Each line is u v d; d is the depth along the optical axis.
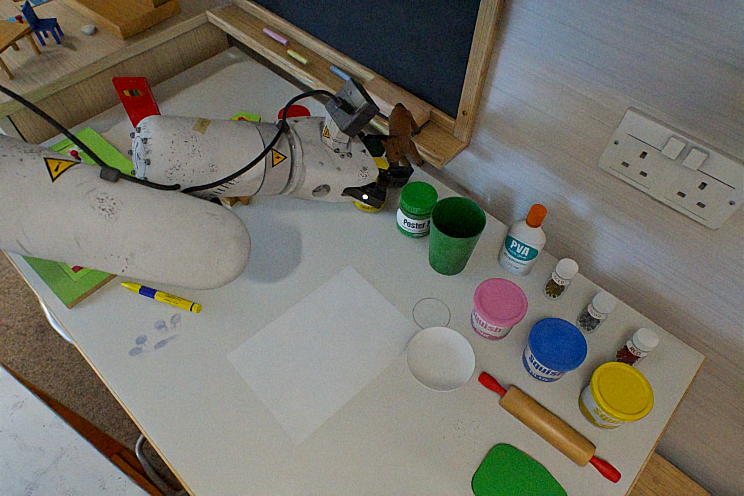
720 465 0.781
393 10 0.681
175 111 0.903
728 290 0.588
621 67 0.520
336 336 0.648
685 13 0.451
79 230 0.351
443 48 0.659
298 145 0.499
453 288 0.694
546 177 0.680
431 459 0.562
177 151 0.421
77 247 0.354
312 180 0.507
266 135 0.480
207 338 0.644
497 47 0.612
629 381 0.556
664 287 0.651
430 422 0.586
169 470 1.217
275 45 0.866
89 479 0.647
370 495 0.539
